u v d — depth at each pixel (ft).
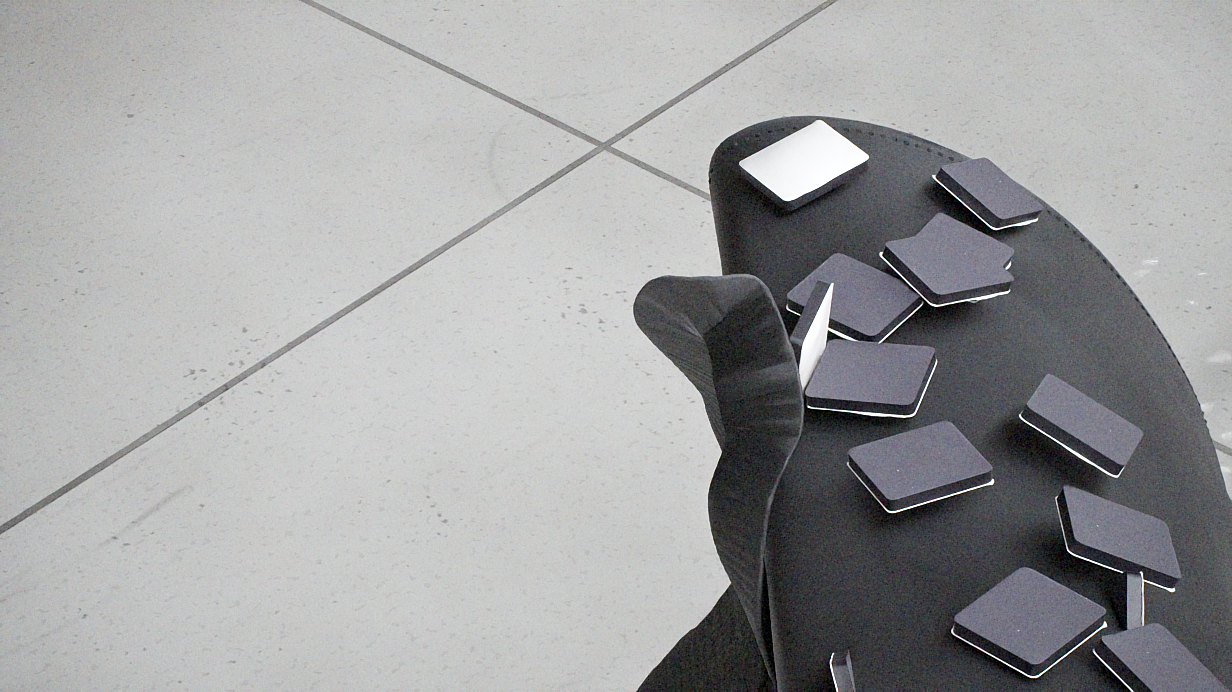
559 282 5.301
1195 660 2.394
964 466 2.550
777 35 5.929
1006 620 2.380
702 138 5.650
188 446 4.958
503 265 5.342
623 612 4.635
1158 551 2.511
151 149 5.639
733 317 2.605
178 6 6.037
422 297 5.271
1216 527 2.821
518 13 6.004
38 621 4.633
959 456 2.562
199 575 4.711
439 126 5.690
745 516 2.573
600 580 4.692
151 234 5.427
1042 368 2.787
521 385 5.075
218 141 5.658
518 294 5.275
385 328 5.202
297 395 5.060
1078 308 2.931
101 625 4.625
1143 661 2.360
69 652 4.579
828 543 2.550
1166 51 5.868
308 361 5.132
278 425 4.999
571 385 5.074
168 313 5.242
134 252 5.384
